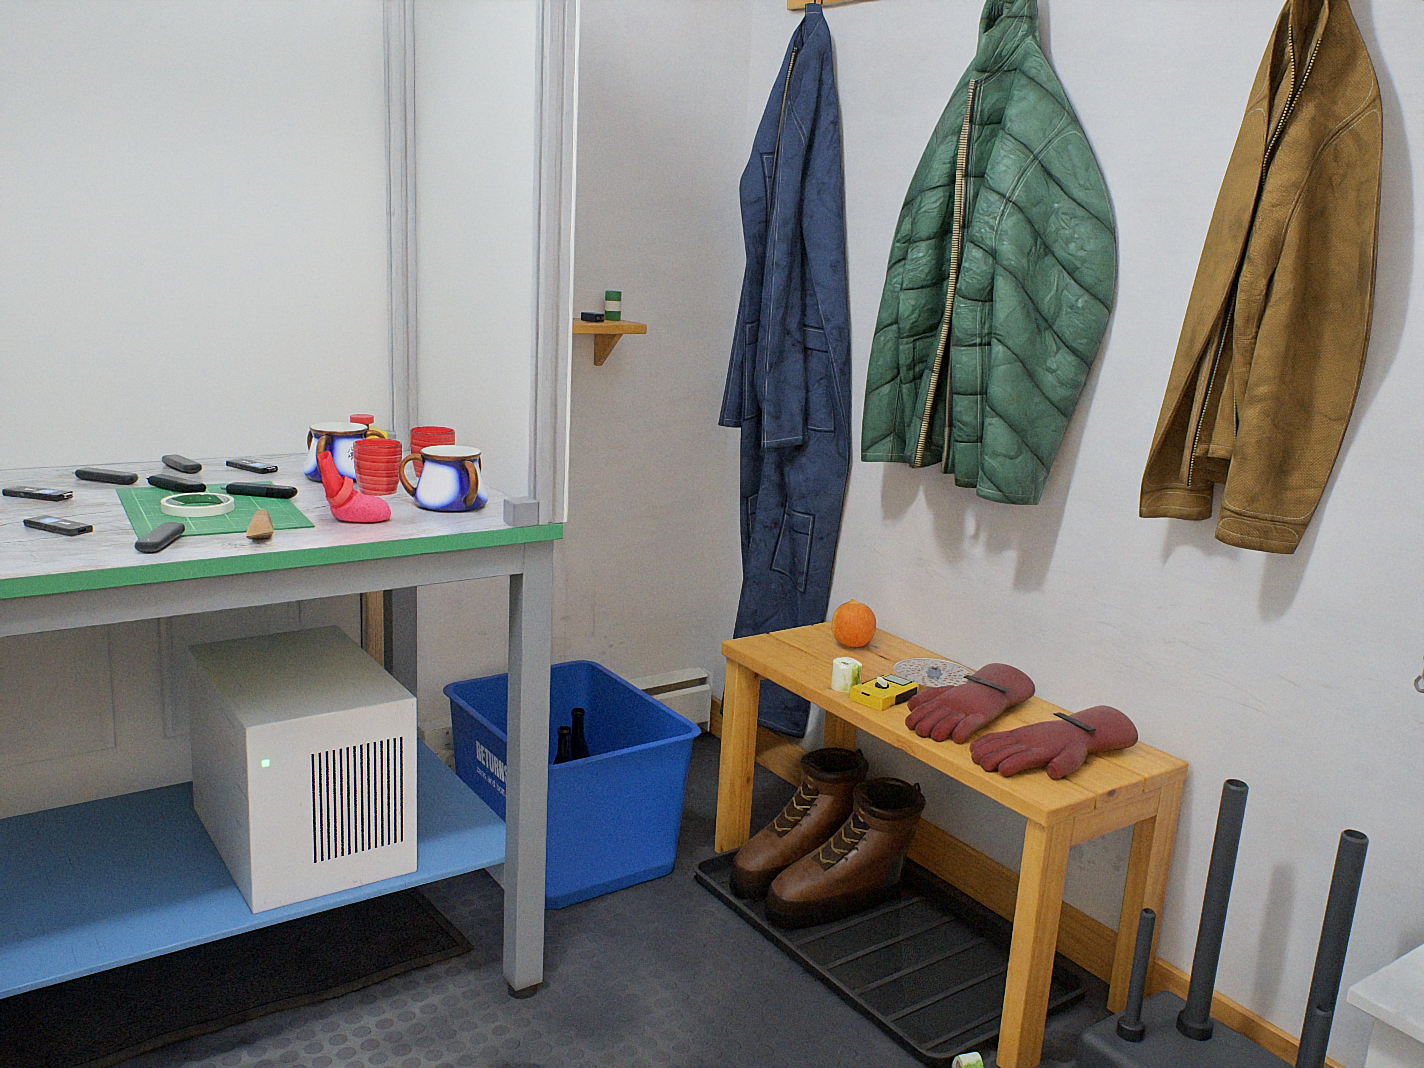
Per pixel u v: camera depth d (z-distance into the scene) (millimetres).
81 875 1841
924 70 2272
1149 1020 1878
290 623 2385
